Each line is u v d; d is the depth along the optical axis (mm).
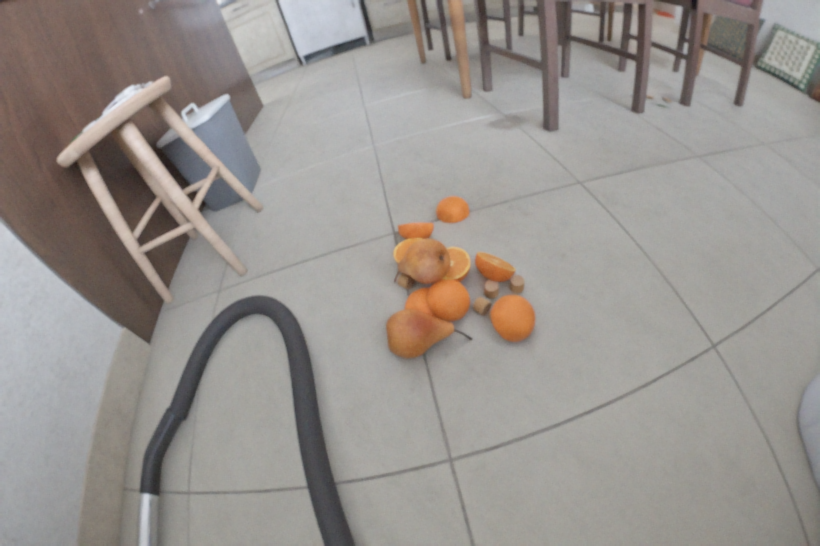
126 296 550
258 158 1118
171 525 325
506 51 827
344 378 459
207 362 526
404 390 430
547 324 449
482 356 440
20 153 282
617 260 492
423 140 894
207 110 713
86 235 456
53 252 365
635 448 308
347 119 1156
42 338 311
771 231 437
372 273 586
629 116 816
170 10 774
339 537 286
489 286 491
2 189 248
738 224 472
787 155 577
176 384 504
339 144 1004
